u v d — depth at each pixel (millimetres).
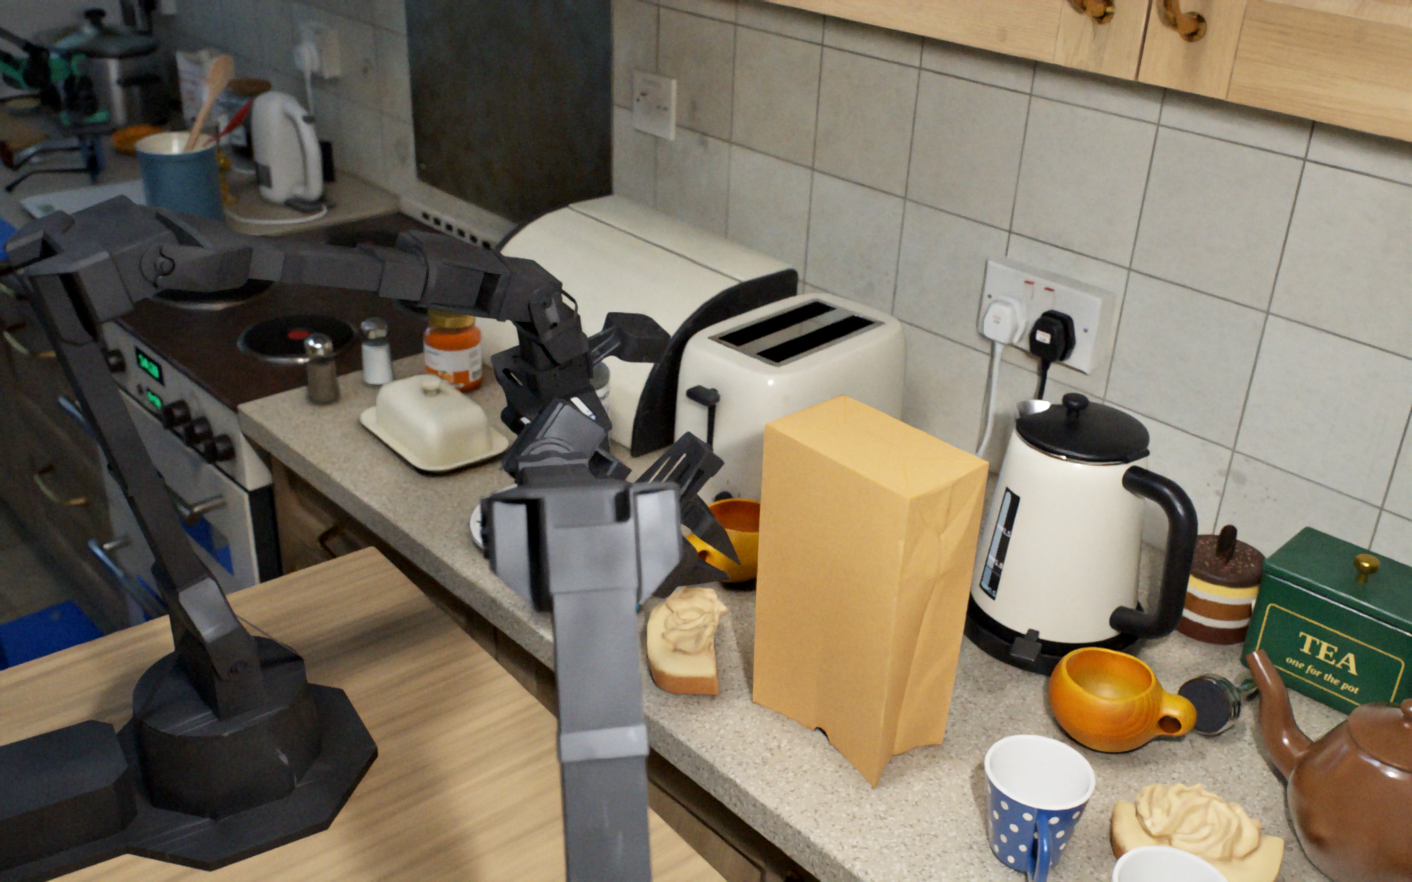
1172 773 1153
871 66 1579
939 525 1023
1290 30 901
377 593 1287
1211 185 1317
